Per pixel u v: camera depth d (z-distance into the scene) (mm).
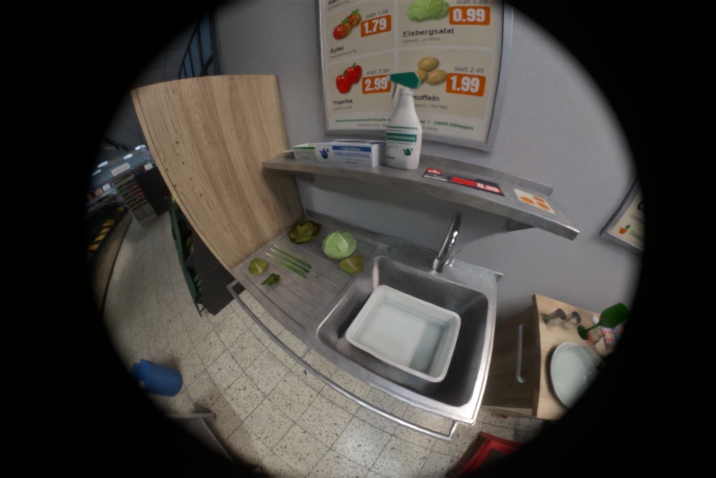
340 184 781
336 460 426
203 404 547
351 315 749
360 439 556
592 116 151
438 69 307
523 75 209
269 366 940
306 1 256
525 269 507
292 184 926
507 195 312
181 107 304
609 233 230
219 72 637
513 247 498
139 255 1795
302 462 389
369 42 324
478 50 223
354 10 253
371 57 358
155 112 237
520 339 407
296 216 1044
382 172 408
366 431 602
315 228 872
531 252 461
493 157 389
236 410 598
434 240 689
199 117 377
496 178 407
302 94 562
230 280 1346
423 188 360
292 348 1089
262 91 532
